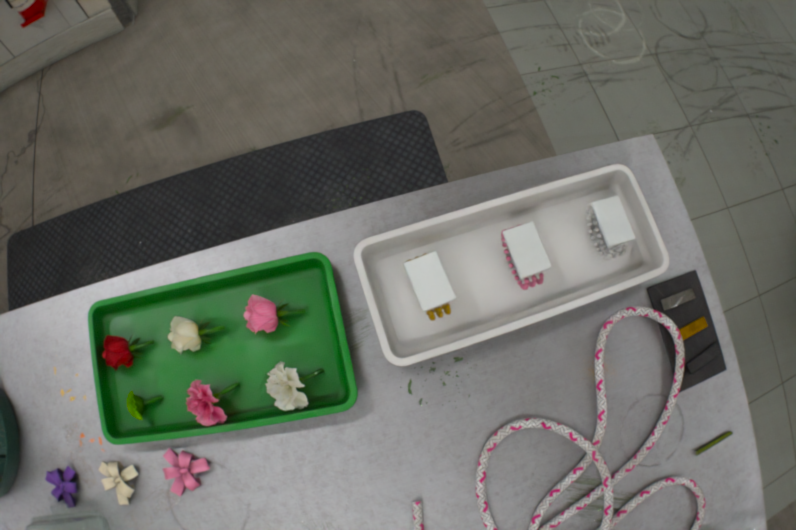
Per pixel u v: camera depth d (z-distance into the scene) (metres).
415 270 0.498
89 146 1.647
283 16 1.754
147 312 0.549
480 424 0.510
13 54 1.626
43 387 0.530
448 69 1.662
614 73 1.647
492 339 0.533
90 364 0.538
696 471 0.480
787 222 1.480
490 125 1.600
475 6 1.737
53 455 0.507
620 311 0.526
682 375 0.499
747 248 1.462
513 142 1.582
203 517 0.489
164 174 1.598
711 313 0.528
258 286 0.553
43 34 1.618
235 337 0.539
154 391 0.525
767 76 1.649
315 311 0.544
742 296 1.420
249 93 1.666
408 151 1.573
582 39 1.689
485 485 0.492
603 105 1.612
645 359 0.519
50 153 1.651
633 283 0.512
